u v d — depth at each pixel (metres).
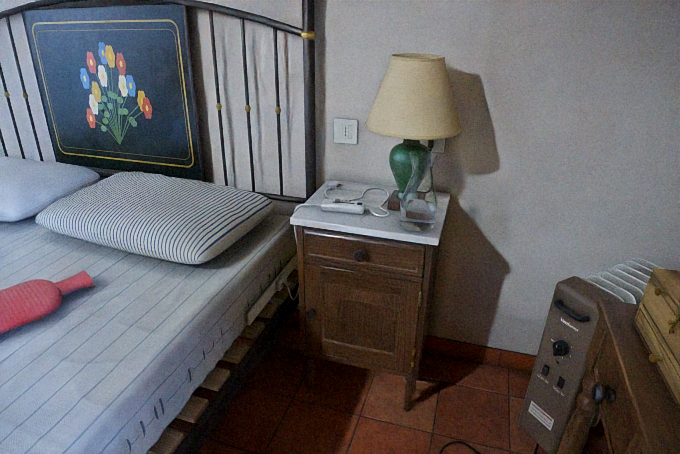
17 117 2.001
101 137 1.830
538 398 1.299
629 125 1.287
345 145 1.583
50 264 1.316
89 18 1.617
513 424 1.514
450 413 1.560
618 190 1.370
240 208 1.435
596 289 1.132
